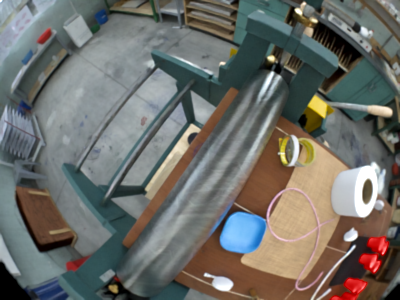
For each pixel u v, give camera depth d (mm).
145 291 159
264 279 257
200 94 684
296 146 314
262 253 291
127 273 174
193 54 1648
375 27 633
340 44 898
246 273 270
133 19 2033
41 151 1186
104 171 1169
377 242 179
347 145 1267
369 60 684
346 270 206
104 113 1377
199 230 220
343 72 1059
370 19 621
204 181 246
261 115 289
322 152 388
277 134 410
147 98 1435
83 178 475
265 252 291
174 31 1828
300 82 313
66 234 772
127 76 1543
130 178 1161
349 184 276
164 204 253
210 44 1716
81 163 473
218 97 614
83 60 1709
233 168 254
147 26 1909
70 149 1225
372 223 269
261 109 293
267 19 244
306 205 334
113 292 146
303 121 480
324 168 370
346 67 986
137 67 1588
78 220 961
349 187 271
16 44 683
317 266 250
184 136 1095
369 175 252
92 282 114
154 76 1533
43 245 412
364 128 1345
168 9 1683
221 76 509
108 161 1204
